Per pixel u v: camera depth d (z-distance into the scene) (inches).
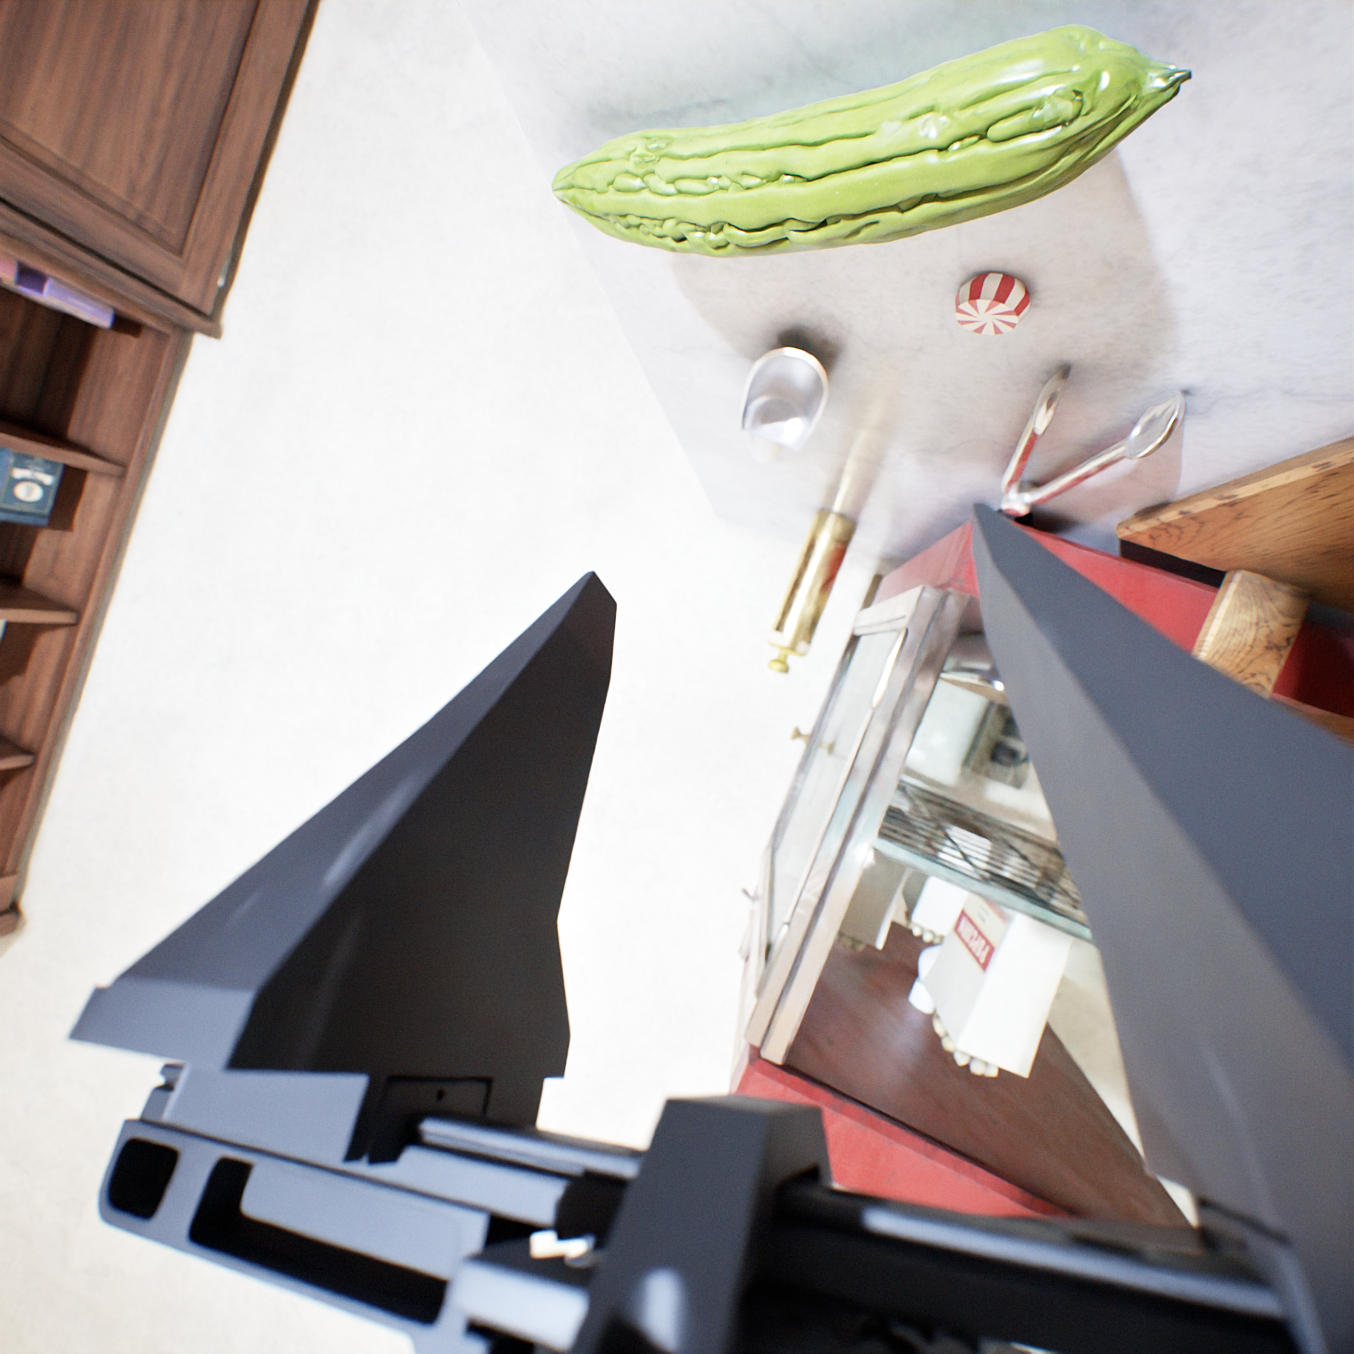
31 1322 47.72
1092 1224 2.44
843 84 6.68
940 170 5.75
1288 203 6.15
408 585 42.13
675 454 38.93
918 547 25.90
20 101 31.51
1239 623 14.18
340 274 42.99
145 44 35.24
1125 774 2.02
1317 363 8.02
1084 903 2.90
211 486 44.82
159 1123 3.28
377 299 42.50
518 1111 3.52
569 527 40.14
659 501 39.11
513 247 40.78
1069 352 9.69
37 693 45.59
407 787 2.99
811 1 5.96
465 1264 2.04
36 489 41.81
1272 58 5.04
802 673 37.60
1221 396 9.36
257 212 44.12
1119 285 7.98
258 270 44.11
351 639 42.88
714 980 38.55
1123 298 8.18
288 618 43.74
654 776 39.19
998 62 5.16
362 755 42.75
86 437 44.79
